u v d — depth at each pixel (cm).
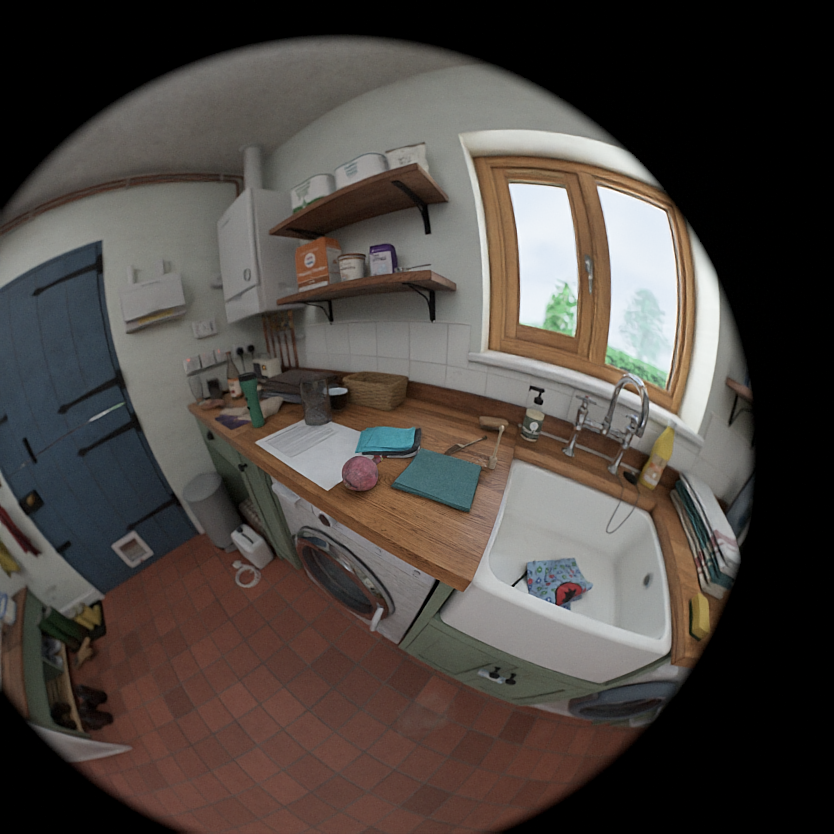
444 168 31.9
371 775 25.9
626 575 23.6
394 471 50.5
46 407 50.8
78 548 73.6
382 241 63.7
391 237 60.8
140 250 60.7
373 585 56.6
